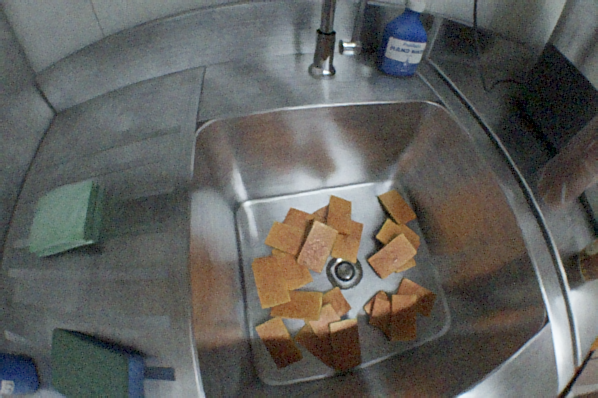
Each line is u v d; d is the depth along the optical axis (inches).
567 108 8.39
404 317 12.75
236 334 10.55
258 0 11.37
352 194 18.48
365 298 14.30
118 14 9.49
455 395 4.92
